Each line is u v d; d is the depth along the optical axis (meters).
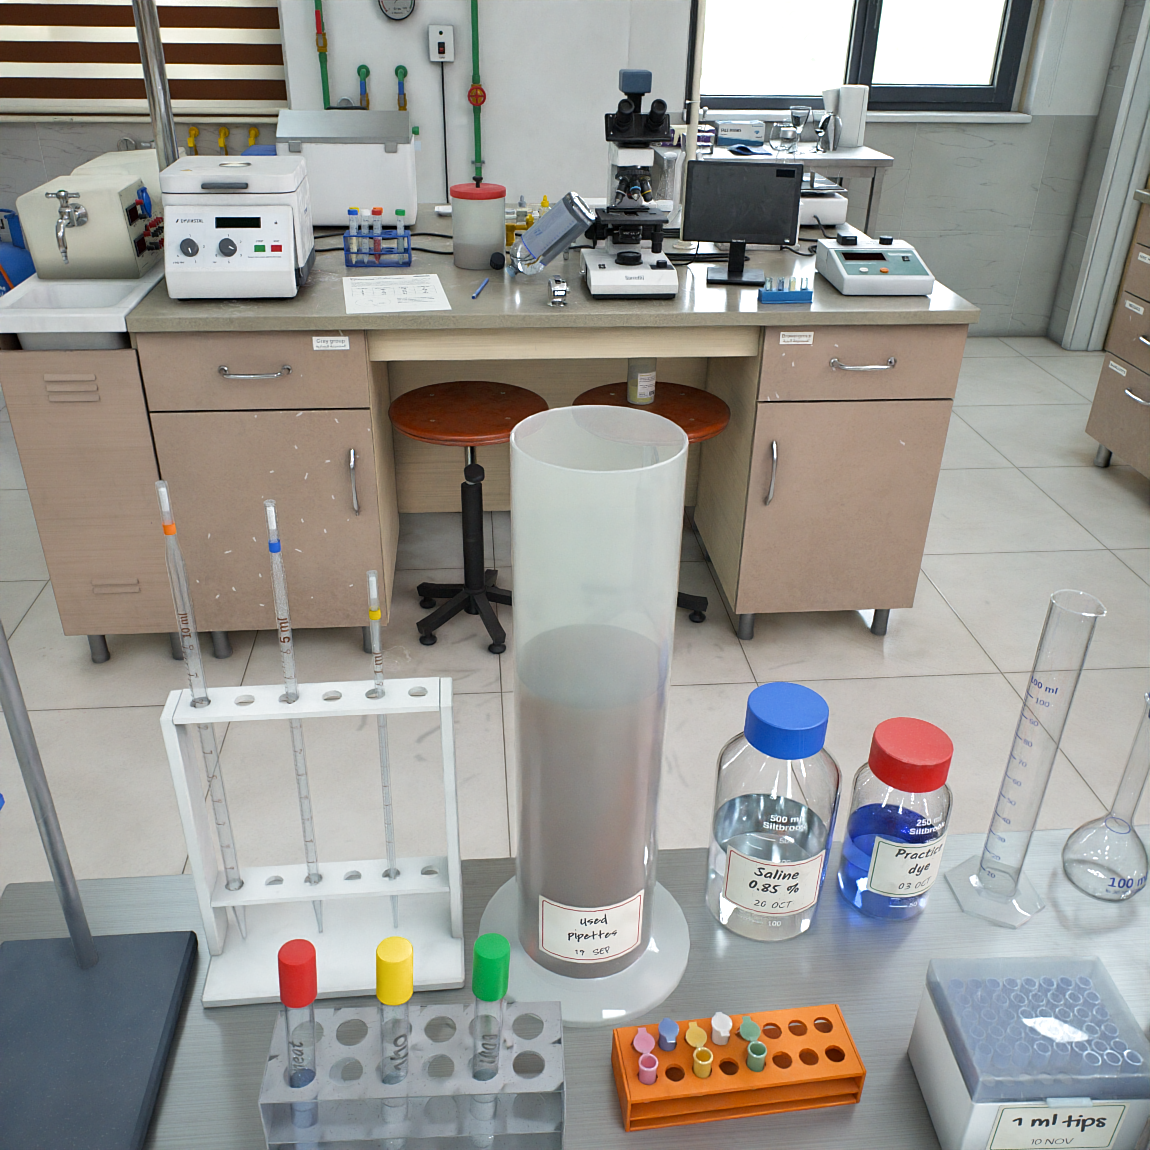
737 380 2.497
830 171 4.168
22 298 2.205
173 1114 0.638
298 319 2.124
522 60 4.048
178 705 0.643
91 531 2.338
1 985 0.698
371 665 2.559
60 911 0.774
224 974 0.715
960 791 2.194
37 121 4.161
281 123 2.730
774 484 2.397
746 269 2.466
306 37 3.947
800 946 0.757
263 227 2.172
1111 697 2.492
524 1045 0.603
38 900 0.783
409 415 2.405
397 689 0.661
